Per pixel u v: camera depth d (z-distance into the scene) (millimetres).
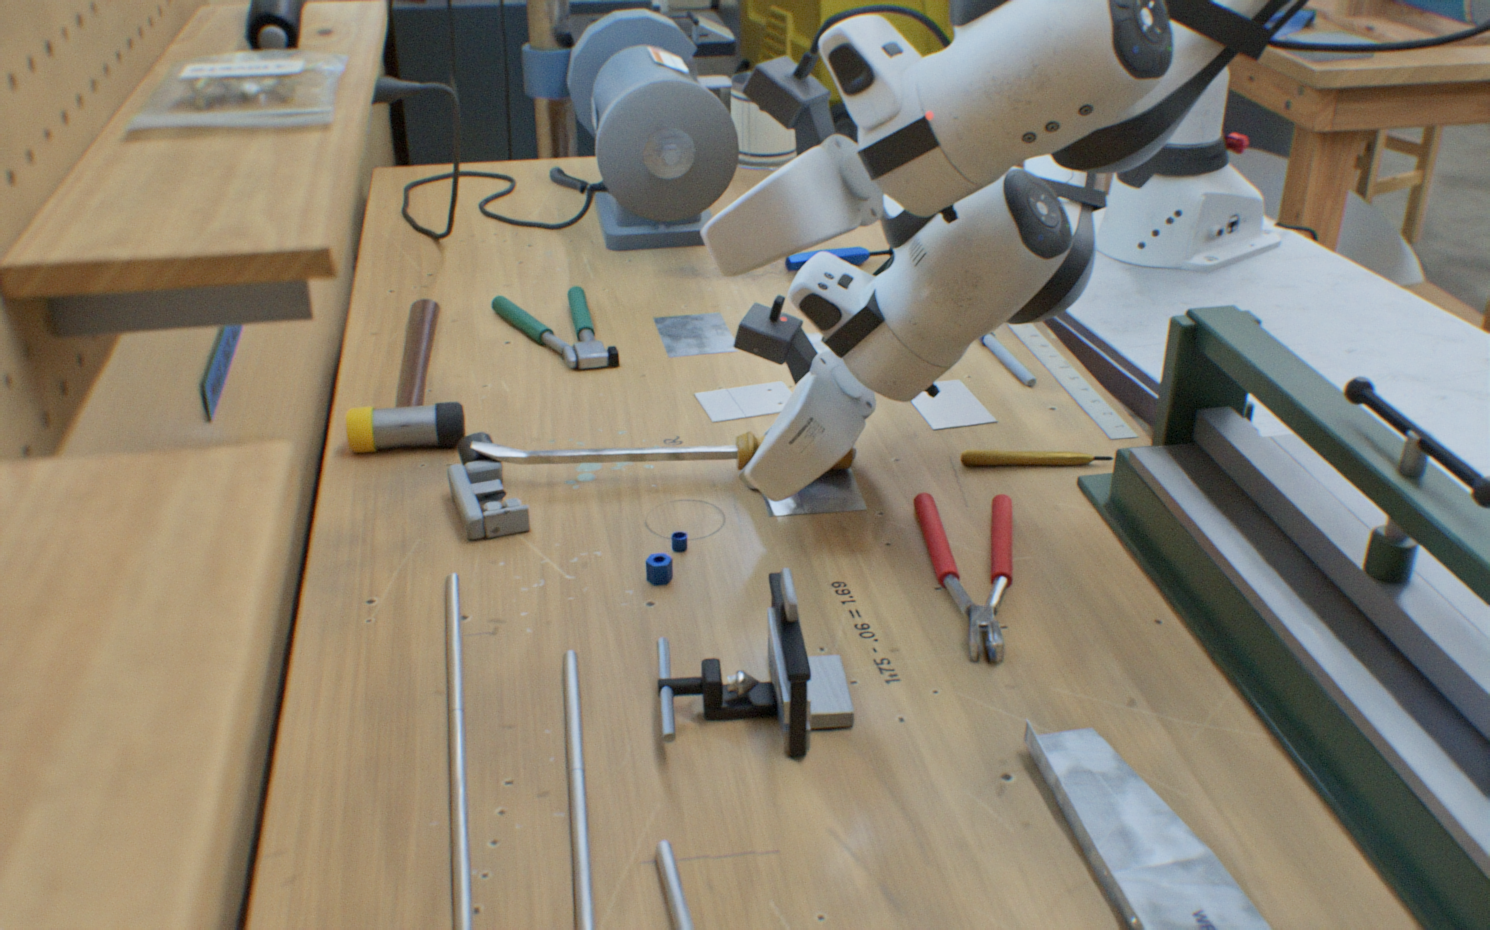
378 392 1330
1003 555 1051
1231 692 934
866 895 778
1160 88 922
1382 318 1539
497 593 1036
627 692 934
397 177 1909
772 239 878
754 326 1110
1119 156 937
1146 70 815
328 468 1201
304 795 848
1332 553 916
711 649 976
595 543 1096
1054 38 809
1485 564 763
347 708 920
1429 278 4071
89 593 290
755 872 793
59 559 301
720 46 2172
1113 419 1277
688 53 1778
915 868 795
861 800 844
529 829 823
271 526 314
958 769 868
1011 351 1410
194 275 467
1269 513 990
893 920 762
